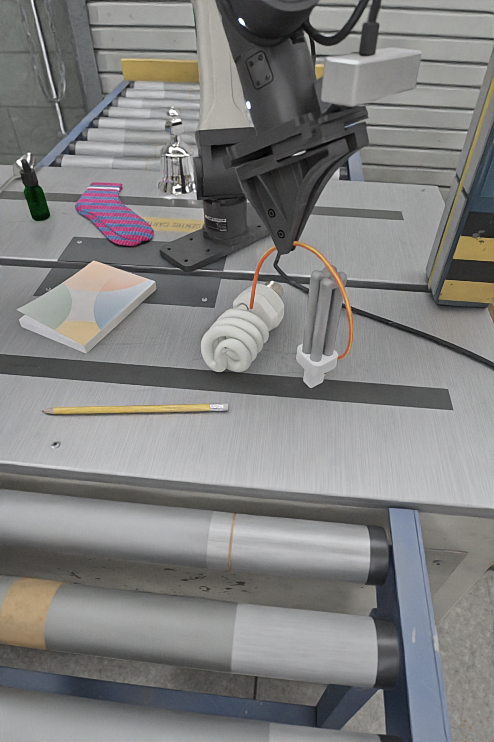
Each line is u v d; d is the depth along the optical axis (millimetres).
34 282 647
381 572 387
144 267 678
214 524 405
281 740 303
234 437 468
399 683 391
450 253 568
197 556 398
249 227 730
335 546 393
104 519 406
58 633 349
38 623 350
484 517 428
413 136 1859
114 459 449
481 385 519
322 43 312
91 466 443
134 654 347
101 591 371
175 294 628
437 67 1685
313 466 445
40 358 543
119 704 324
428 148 1896
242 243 703
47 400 499
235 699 762
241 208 669
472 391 513
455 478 437
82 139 1054
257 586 615
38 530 406
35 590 366
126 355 548
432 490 428
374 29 295
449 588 569
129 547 401
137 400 500
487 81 479
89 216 765
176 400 501
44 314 567
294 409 493
